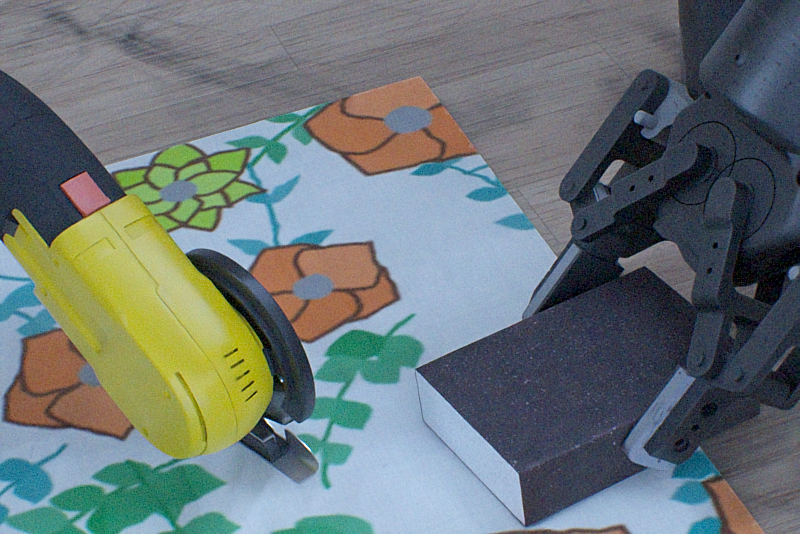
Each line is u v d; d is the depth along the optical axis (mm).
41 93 983
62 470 770
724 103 699
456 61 967
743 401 745
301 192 894
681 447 720
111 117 960
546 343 757
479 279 834
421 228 865
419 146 913
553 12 992
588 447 716
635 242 777
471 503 734
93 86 983
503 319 813
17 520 752
